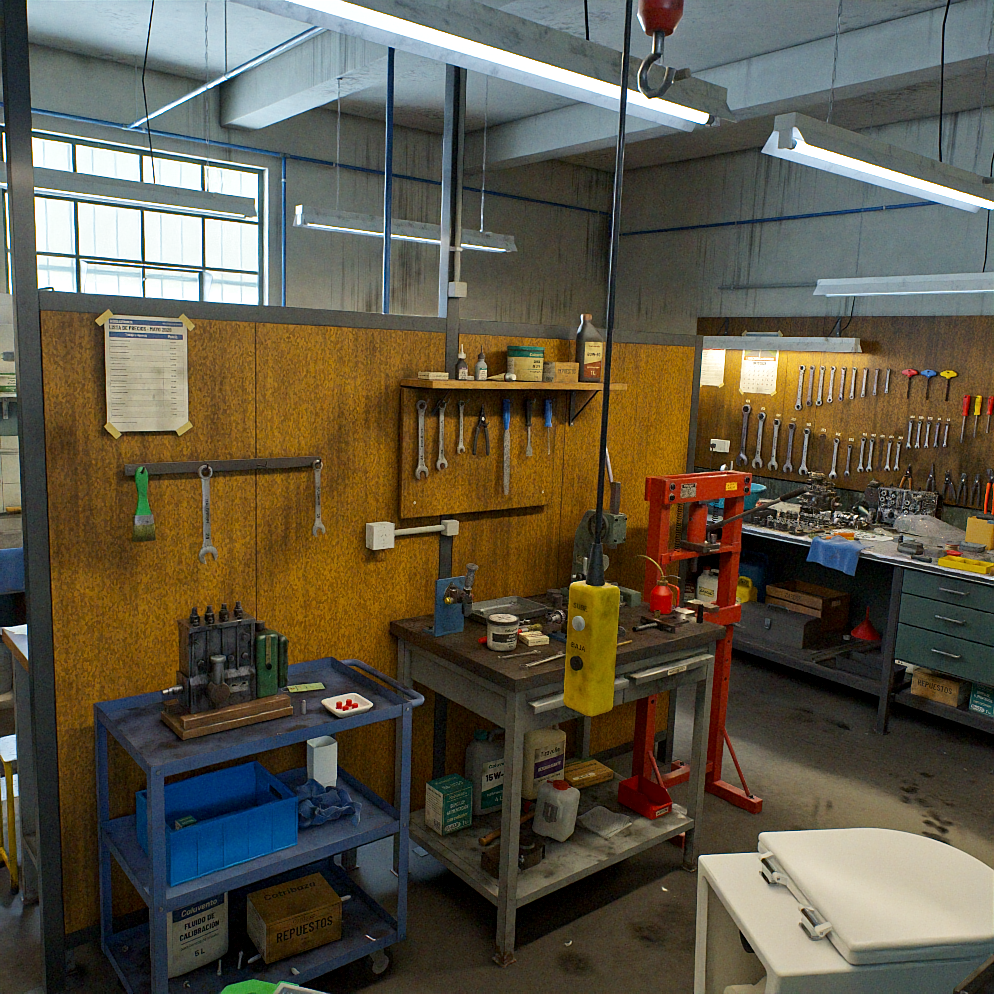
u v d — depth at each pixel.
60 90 4.564
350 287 5.740
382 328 2.835
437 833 3.037
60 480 2.311
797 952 1.980
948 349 5.089
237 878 2.233
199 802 2.515
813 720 4.656
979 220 4.946
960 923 2.013
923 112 5.028
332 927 2.566
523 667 2.599
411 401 2.896
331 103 5.334
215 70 4.778
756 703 4.858
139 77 4.784
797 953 1.977
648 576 3.413
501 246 4.723
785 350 5.894
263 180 5.347
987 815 3.729
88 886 2.513
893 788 3.936
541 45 1.710
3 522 4.585
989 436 4.951
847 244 5.548
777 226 5.916
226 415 2.560
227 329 2.524
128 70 4.746
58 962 2.492
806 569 5.925
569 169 6.721
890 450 5.390
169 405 2.434
